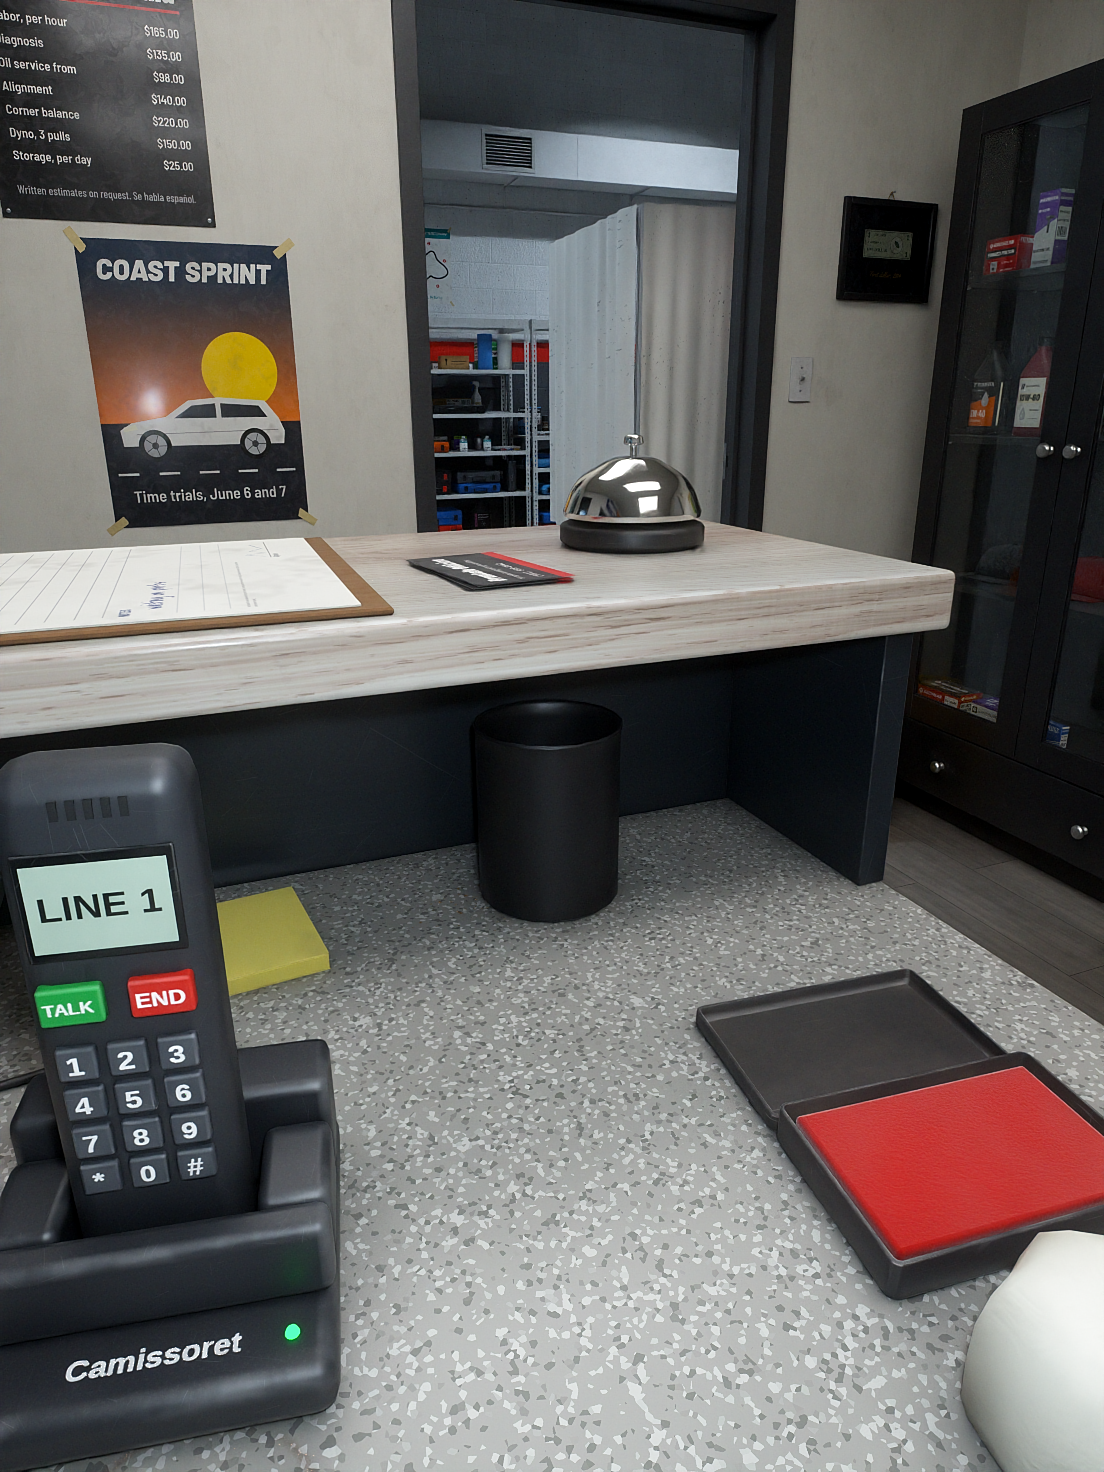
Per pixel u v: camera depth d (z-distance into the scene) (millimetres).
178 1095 250
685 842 585
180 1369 245
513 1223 313
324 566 463
